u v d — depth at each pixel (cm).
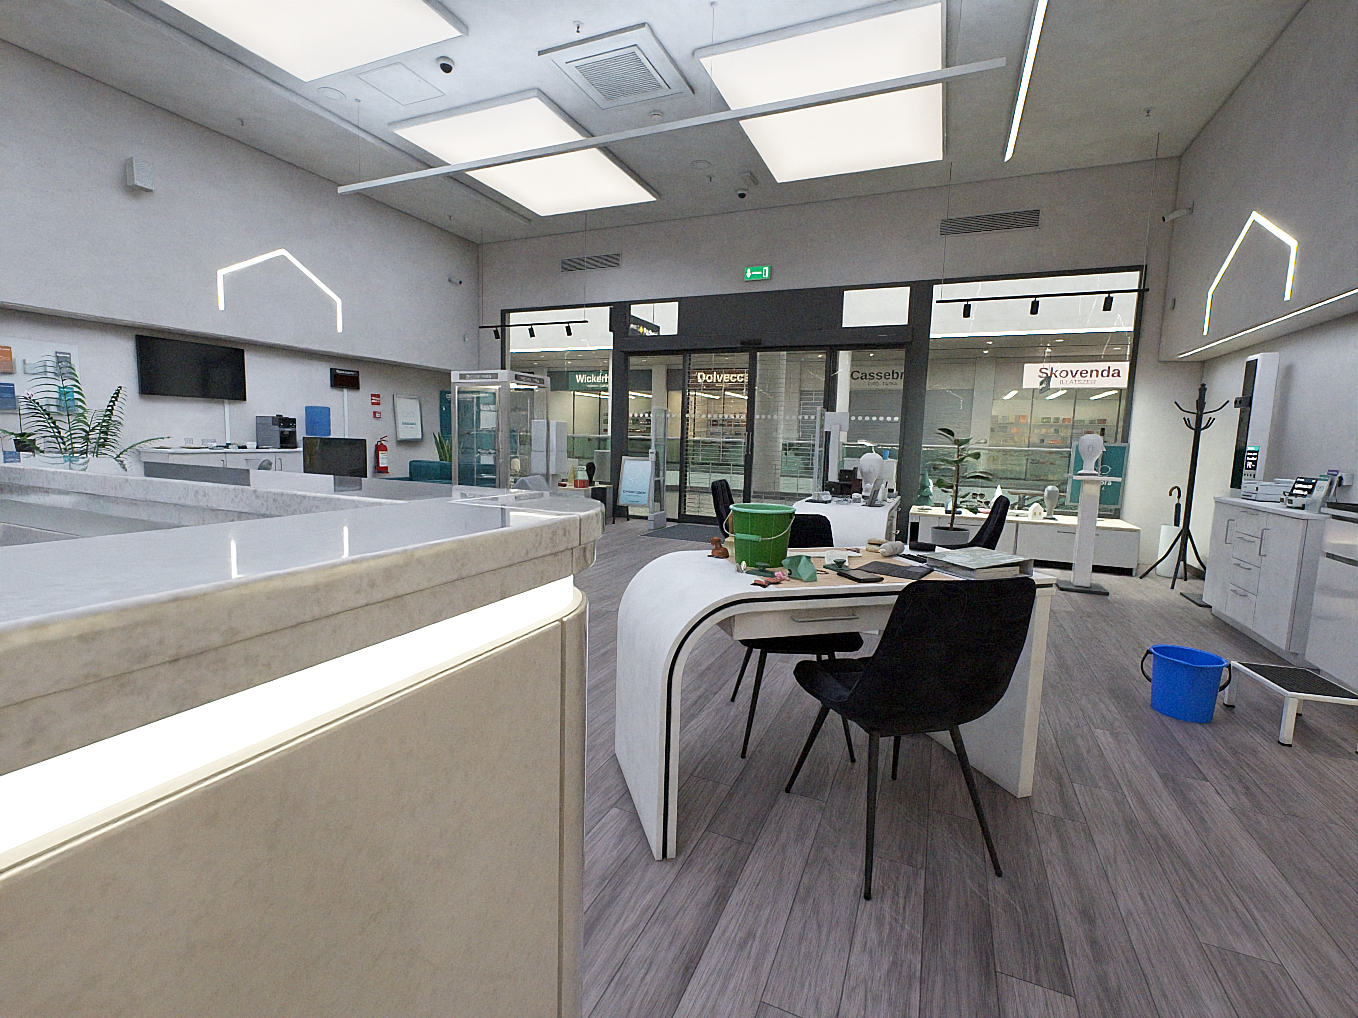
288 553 24.4
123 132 533.1
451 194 740.0
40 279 491.5
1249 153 447.7
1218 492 544.6
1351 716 276.1
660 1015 123.8
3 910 16.4
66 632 16.2
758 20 416.4
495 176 670.5
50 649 16.0
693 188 700.8
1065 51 439.4
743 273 772.7
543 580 36.9
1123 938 146.8
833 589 174.8
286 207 666.1
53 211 495.6
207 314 603.0
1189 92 485.0
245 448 654.6
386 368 846.2
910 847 177.6
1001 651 153.8
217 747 22.1
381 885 28.0
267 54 461.7
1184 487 611.4
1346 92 337.3
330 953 25.8
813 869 167.3
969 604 146.9
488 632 35.2
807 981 132.6
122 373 576.8
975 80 477.5
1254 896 162.0
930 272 686.8
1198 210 536.2
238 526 30.5
